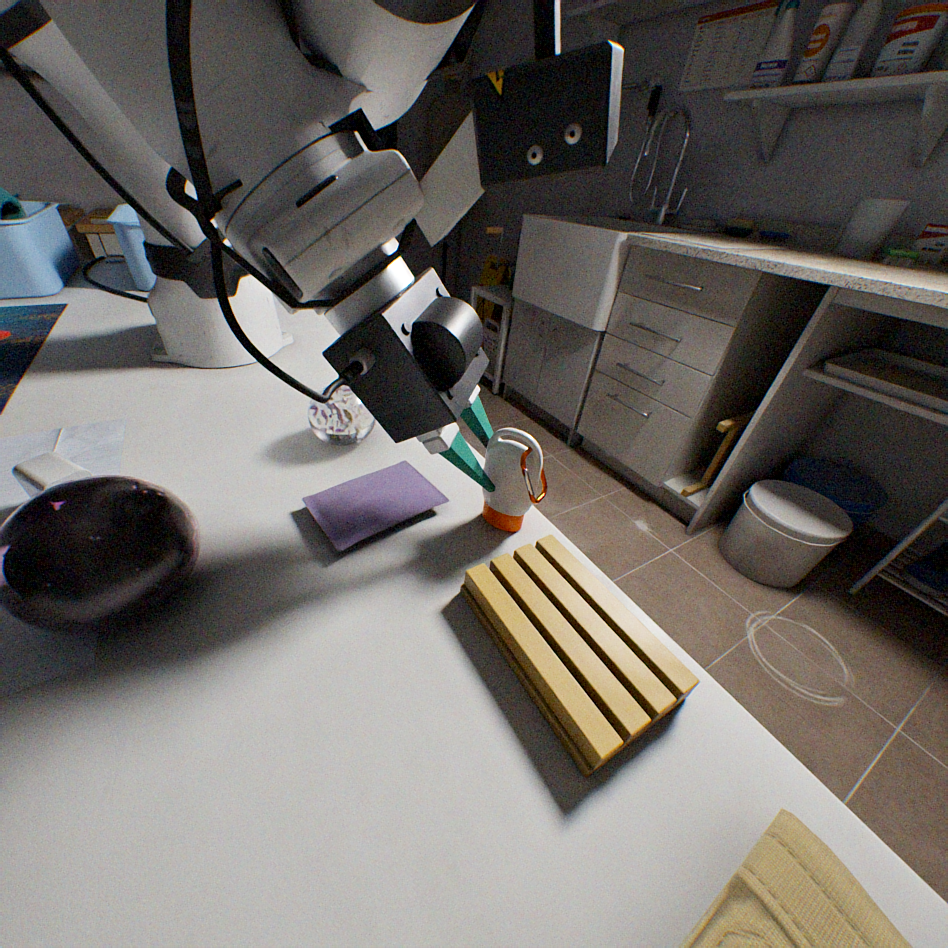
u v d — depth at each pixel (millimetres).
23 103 1866
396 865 164
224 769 186
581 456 1866
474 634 248
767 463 1474
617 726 196
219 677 219
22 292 706
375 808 178
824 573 1375
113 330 618
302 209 158
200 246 460
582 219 1902
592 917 156
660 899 161
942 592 1143
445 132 2439
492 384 2444
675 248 1229
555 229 1610
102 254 1788
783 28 1229
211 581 267
